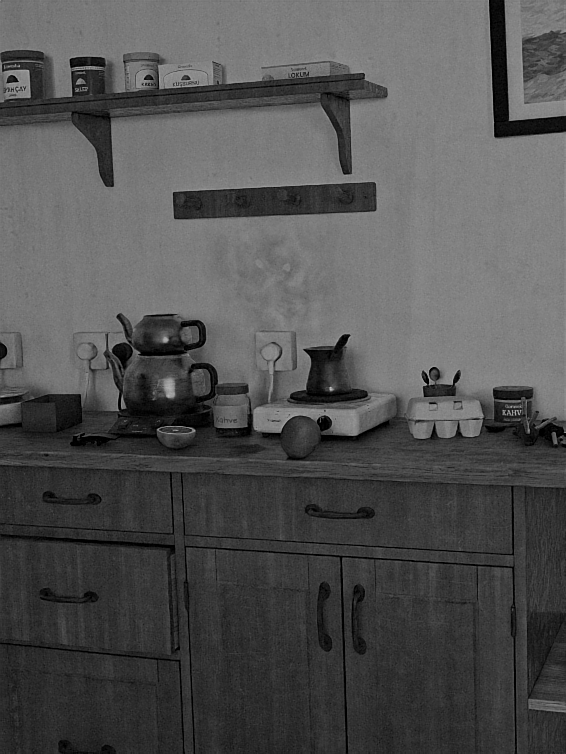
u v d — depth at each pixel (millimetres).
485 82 2425
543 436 2261
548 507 2237
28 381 2884
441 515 2052
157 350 2488
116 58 2700
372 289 2559
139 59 2570
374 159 2524
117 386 2598
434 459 2080
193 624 2245
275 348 2587
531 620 2068
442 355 2524
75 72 2614
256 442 2311
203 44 2624
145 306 2751
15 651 2393
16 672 2407
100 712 2343
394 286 2542
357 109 2523
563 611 2437
